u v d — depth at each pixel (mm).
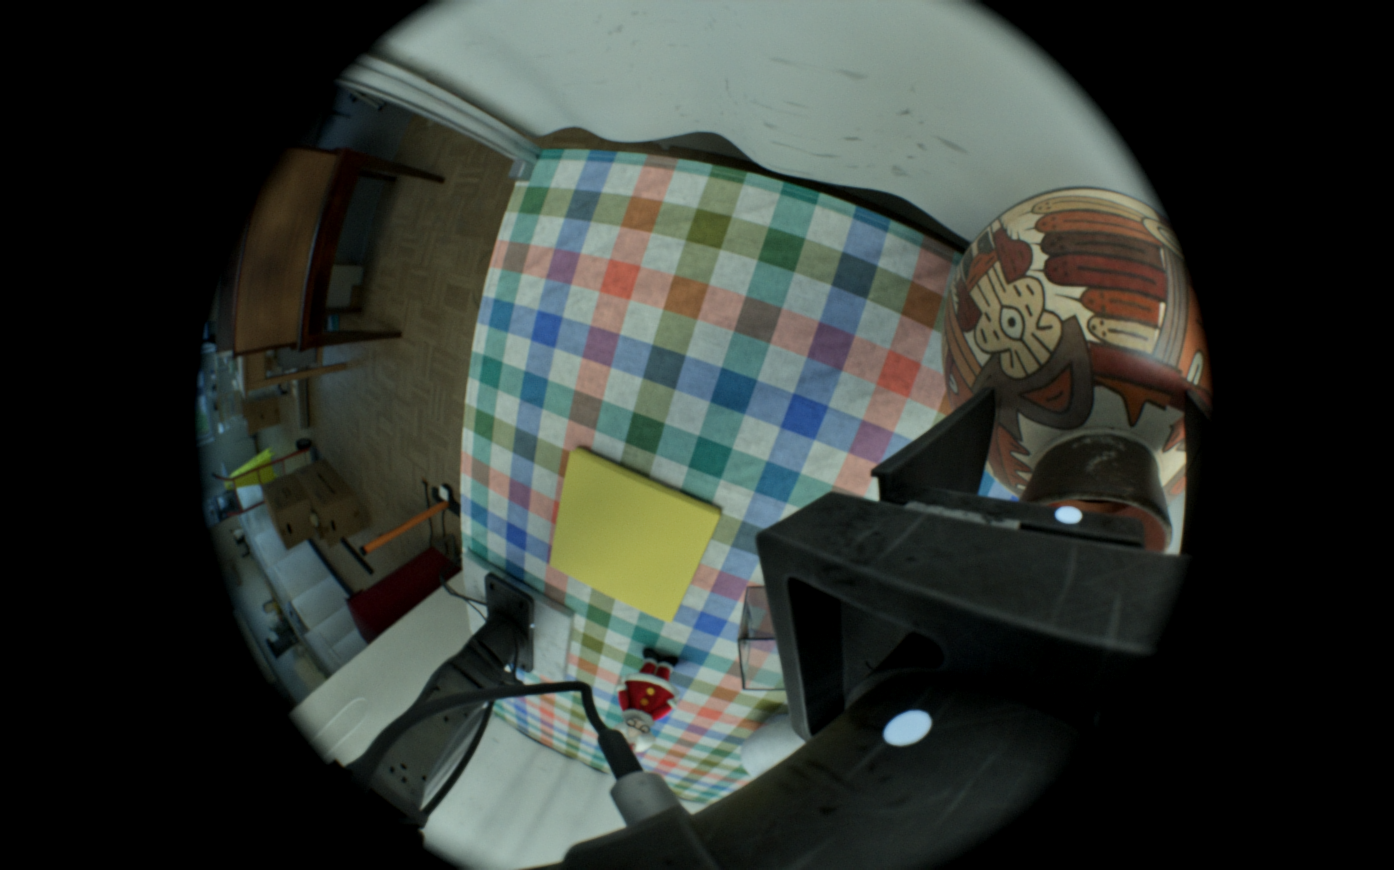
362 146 1113
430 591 1090
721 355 295
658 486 322
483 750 477
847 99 126
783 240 263
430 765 144
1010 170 120
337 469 1723
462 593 956
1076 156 71
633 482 322
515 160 268
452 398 1287
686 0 87
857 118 141
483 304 328
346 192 656
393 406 1396
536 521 376
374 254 1237
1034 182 113
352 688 441
